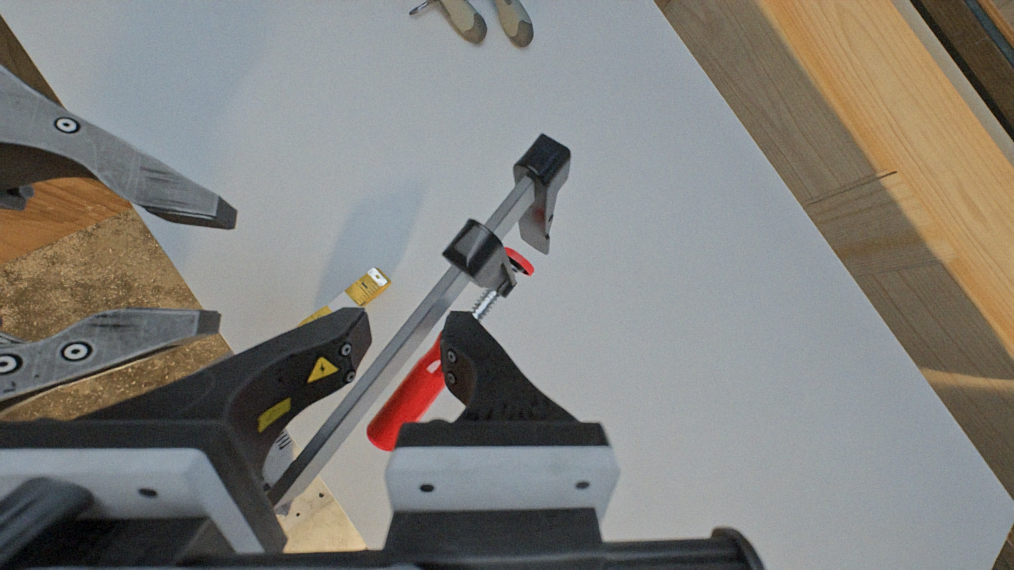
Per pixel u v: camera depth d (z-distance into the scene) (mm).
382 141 364
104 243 944
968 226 551
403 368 329
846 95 580
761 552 380
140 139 312
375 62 378
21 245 874
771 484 398
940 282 633
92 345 95
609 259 402
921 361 737
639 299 401
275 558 55
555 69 432
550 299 376
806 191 729
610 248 405
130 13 329
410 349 114
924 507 444
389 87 376
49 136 95
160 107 320
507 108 406
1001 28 581
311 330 104
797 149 698
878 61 527
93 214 920
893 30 498
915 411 470
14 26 305
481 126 394
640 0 488
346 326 108
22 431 54
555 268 384
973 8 578
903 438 456
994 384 655
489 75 408
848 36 538
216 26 345
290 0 368
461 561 53
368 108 367
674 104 468
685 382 396
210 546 56
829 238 732
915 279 662
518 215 126
